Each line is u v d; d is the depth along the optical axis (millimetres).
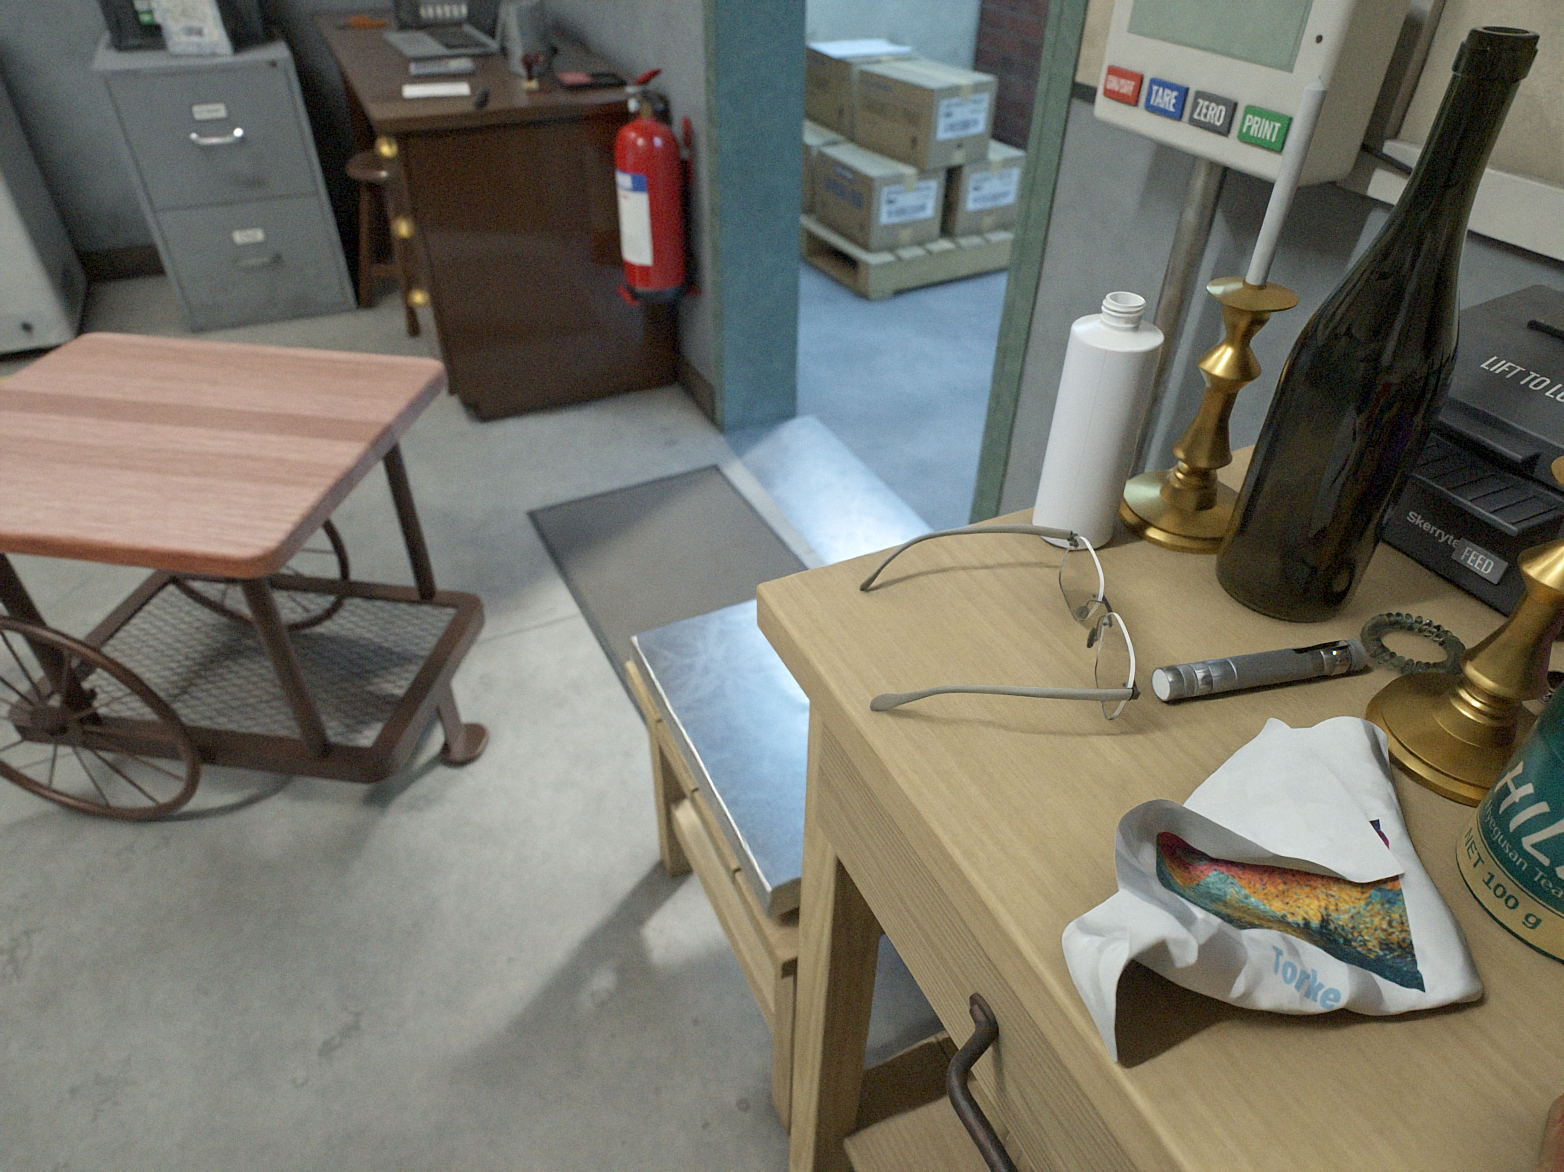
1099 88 956
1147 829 423
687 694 1113
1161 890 375
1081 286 1214
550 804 1580
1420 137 811
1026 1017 451
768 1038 1285
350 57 2534
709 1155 1172
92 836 1517
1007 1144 975
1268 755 468
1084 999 390
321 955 1367
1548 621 452
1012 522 669
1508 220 754
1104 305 565
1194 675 528
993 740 511
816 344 2962
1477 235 791
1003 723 521
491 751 1667
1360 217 874
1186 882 435
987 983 479
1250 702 537
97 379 1452
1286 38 769
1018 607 598
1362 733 486
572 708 1750
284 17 3072
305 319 3041
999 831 466
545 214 2327
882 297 3240
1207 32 831
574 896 1448
